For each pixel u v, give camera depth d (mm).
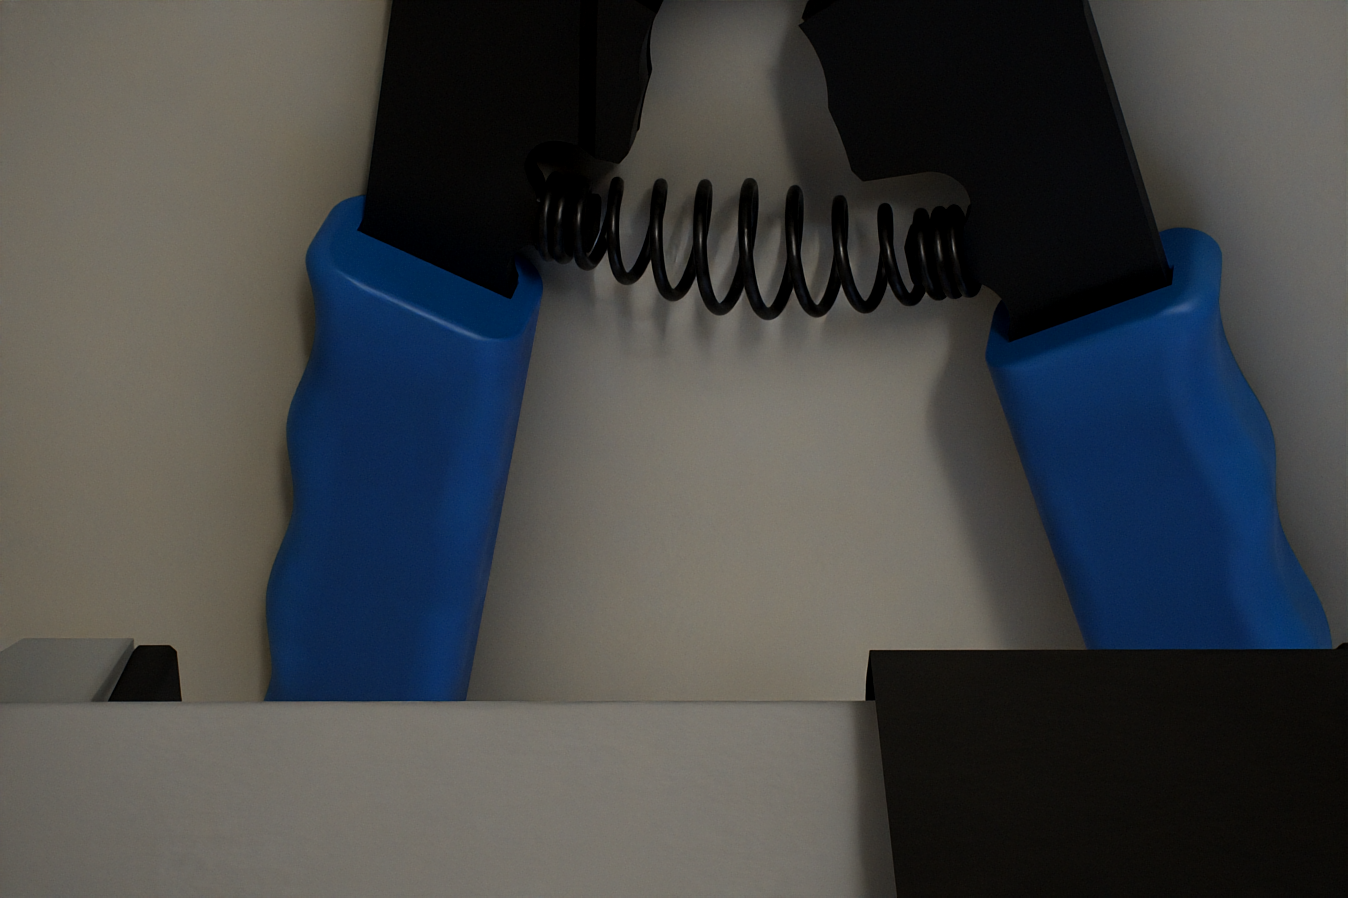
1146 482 192
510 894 51
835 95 182
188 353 222
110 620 247
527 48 188
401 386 202
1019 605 221
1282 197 190
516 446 221
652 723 58
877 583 223
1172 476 192
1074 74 177
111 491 235
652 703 59
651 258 193
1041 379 189
